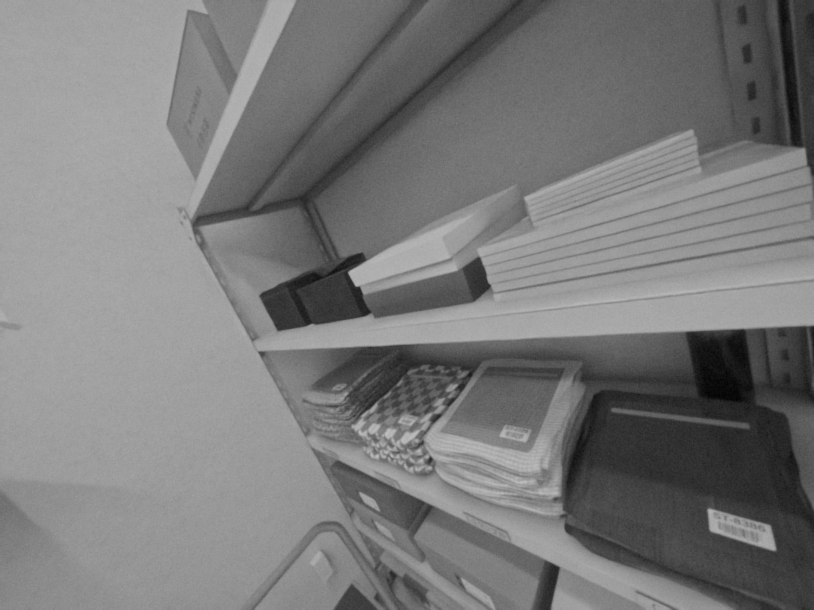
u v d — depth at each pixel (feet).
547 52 1.807
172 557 2.697
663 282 0.789
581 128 1.857
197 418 2.967
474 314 1.149
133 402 2.655
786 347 1.654
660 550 1.162
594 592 1.865
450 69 2.120
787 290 0.602
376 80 1.807
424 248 1.296
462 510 1.817
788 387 1.718
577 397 2.011
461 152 2.391
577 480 1.551
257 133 1.949
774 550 1.030
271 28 1.161
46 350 2.343
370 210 3.295
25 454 2.205
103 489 2.456
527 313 0.986
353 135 2.604
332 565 3.738
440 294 1.391
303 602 3.436
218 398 3.117
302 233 4.074
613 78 1.677
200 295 3.129
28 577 2.141
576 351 2.488
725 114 1.484
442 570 2.607
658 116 1.630
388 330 1.514
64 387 2.382
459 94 2.218
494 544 2.355
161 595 2.613
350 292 1.960
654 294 0.749
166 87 3.168
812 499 1.234
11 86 2.401
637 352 2.197
